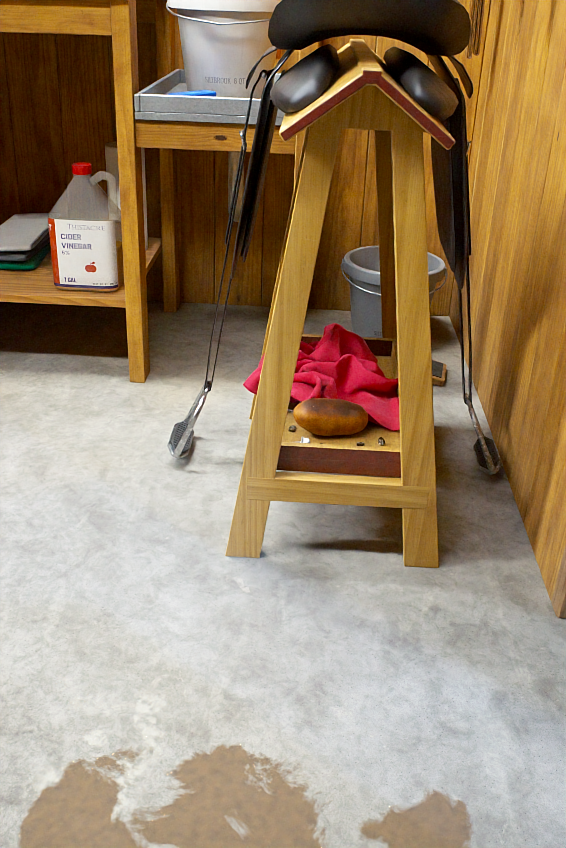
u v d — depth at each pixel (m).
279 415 1.313
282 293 1.217
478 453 1.724
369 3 1.061
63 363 2.124
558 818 1.012
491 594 1.385
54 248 1.948
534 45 1.659
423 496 1.372
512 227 1.775
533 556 1.481
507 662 1.247
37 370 2.082
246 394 2.007
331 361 1.631
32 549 1.445
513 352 1.713
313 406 1.438
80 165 1.892
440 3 1.056
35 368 2.092
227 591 1.368
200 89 1.906
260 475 1.367
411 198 1.144
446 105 1.121
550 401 1.435
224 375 2.096
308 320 2.449
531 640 1.290
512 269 1.758
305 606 1.342
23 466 1.683
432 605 1.355
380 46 2.175
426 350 1.250
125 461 1.715
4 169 2.371
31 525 1.507
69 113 2.290
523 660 1.251
